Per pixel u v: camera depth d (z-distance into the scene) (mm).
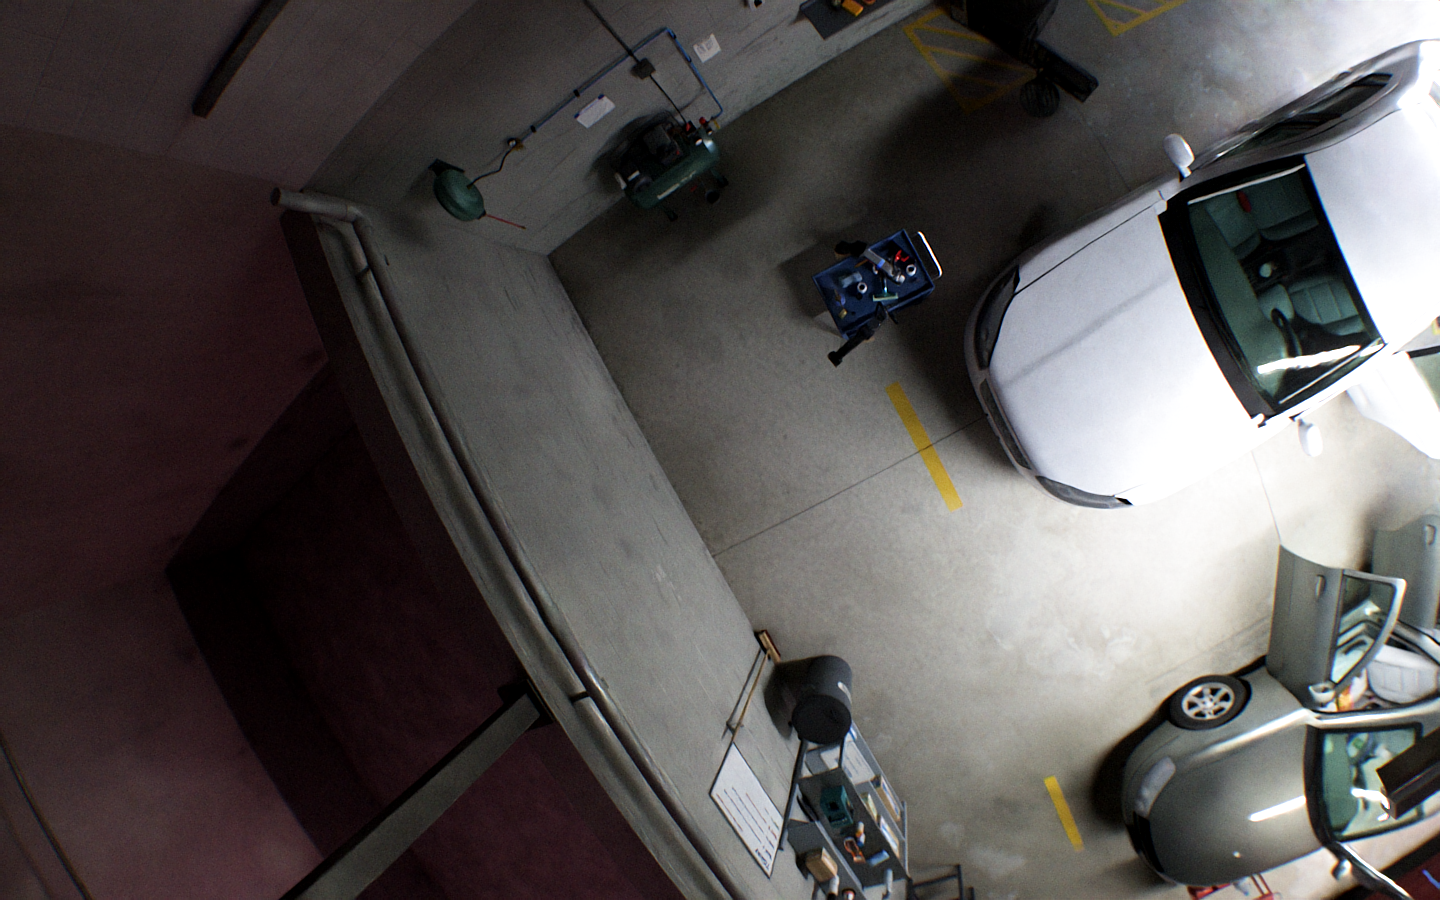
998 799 4329
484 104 2653
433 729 6054
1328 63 2742
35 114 1080
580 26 2475
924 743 4449
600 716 2600
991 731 4277
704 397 4557
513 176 3425
